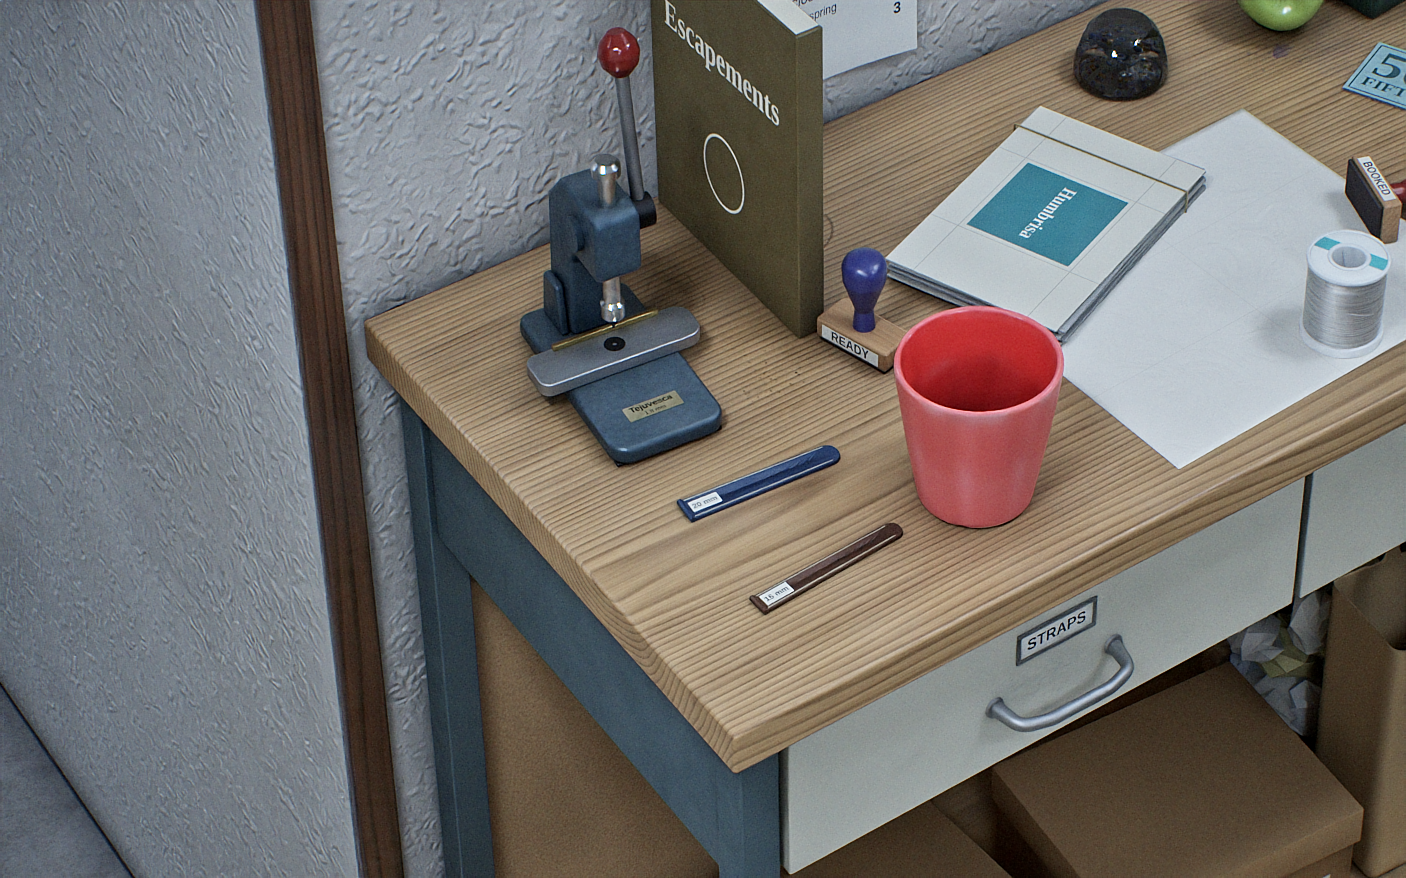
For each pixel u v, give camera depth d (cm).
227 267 238.5
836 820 216.7
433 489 240.0
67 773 331.4
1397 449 233.4
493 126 232.8
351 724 251.9
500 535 232.0
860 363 229.3
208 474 259.1
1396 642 283.2
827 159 246.6
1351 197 241.4
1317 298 227.8
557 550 217.1
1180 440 223.2
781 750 211.2
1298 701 290.7
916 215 241.5
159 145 241.9
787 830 214.6
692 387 225.1
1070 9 261.2
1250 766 276.8
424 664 254.7
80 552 298.9
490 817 262.9
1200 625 230.0
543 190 238.3
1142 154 243.8
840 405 226.1
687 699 207.3
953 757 220.8
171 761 297.1
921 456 214.4
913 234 237.0
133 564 285.7
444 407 226.1
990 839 286.6
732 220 233.7
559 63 233.5
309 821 267.9
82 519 294.5
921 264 234.5
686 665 207.9
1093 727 280.1
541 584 228.6
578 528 217.2
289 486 243.6
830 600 212.1
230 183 231.8
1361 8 259.4
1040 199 239.9
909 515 217.9
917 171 245.4
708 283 235.9
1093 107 251.1
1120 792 274.7
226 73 224.9
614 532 216.9
